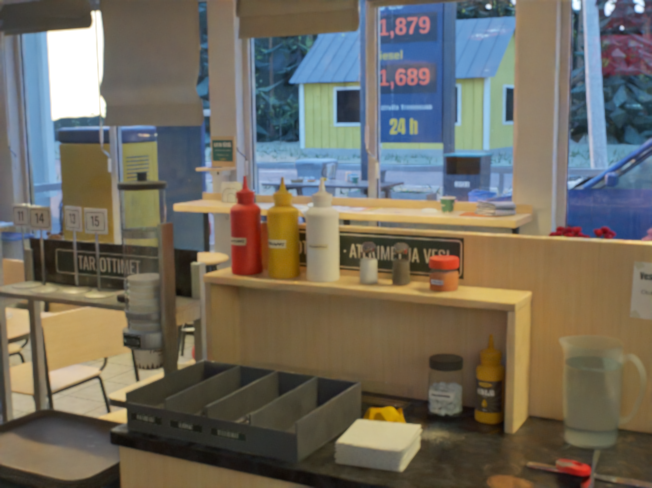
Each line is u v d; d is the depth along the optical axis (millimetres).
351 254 1872
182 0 5654
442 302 1664
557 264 1669
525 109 4761
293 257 1857
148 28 5810
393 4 4960
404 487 1411
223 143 5694
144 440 1646
